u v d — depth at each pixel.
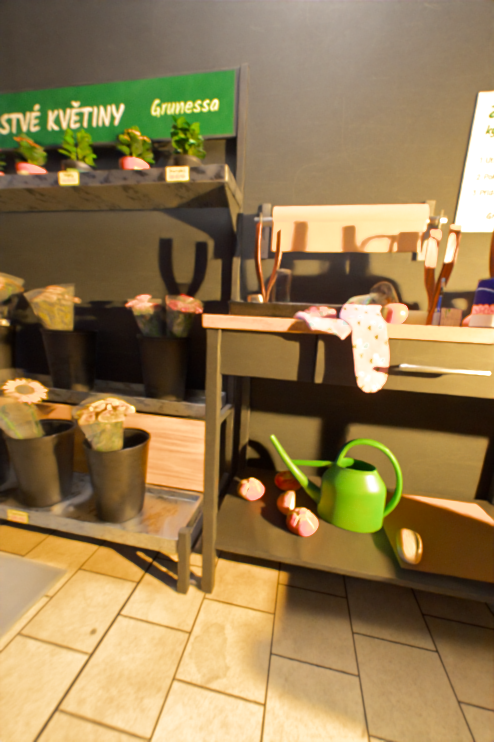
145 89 1.094
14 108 1.204
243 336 0.714
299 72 1.011
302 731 0.591
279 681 0.673
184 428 1.044
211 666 0.695
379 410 1.183
